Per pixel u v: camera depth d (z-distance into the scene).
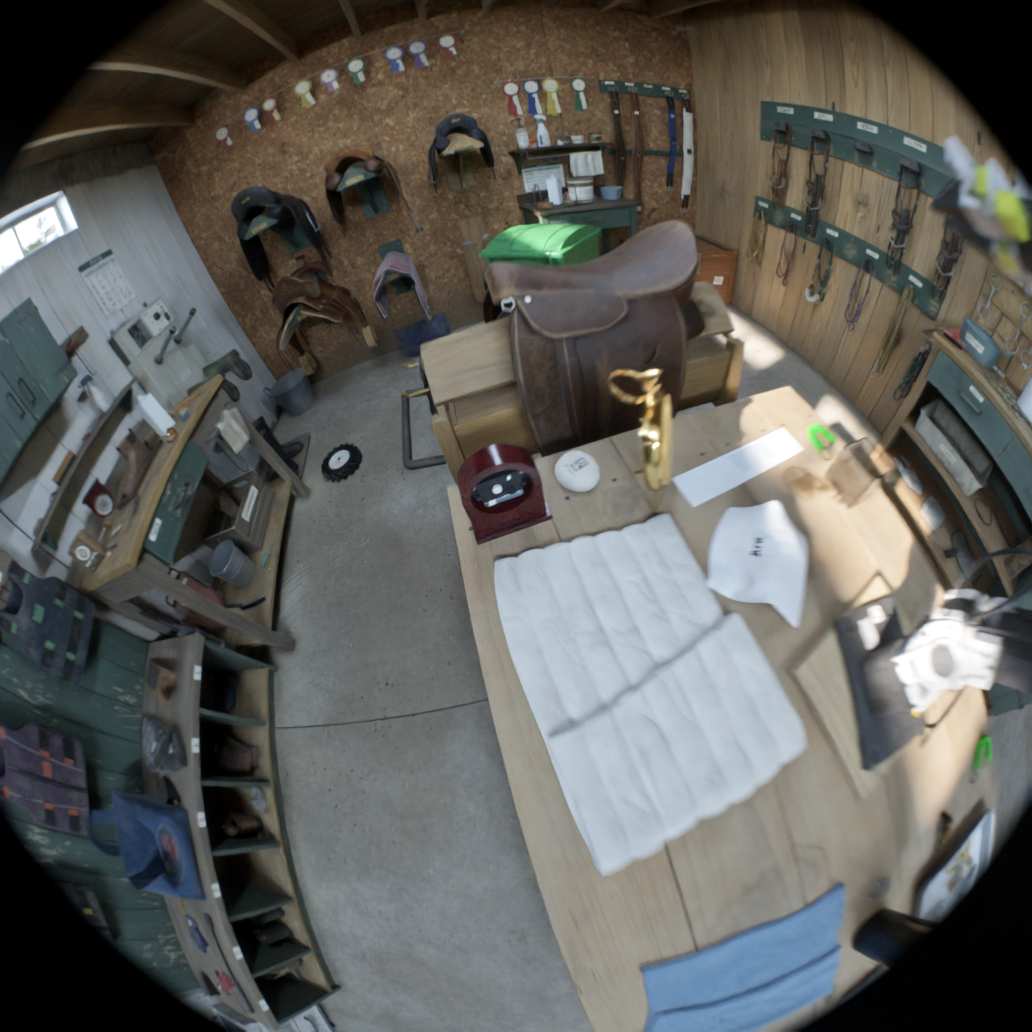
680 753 0.281
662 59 1.034
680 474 0.511
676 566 0.417
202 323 1.558
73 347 0.568
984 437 0.457
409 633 1.251
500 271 0.571
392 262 1.732
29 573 0.326
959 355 0.487
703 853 0.215
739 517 0.428
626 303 0.578
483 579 0.470
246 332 2.063
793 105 0.698
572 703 0.347
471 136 1.229
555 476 0.552
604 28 0.858
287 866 0.641
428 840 0.782
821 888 0.119
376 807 0.861
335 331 2.347
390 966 0.418
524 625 0.411
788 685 0.303
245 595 1.275
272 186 1.354
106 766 0.376
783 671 0.315
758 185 1.388
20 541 0.335
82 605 0.530
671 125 1.457
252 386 2.112
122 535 0.646
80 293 0.561
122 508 0.754
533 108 1.379
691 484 0.496
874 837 0.127
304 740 1.025
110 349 0.826
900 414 0.892
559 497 0.527
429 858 0.739
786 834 0.193
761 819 0.218
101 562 0.611
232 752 0.867
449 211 1.896
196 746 0.627
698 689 0.315
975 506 0.574
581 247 1.439
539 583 0.440
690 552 0.435
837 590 0.346
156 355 1.086
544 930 0.534
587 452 0.570
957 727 0.141
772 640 0.341
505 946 0.500
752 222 1.640
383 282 1.723
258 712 1.032
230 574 1.194
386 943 0.496
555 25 0.853
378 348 2.577
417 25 0.746
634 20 0.768
